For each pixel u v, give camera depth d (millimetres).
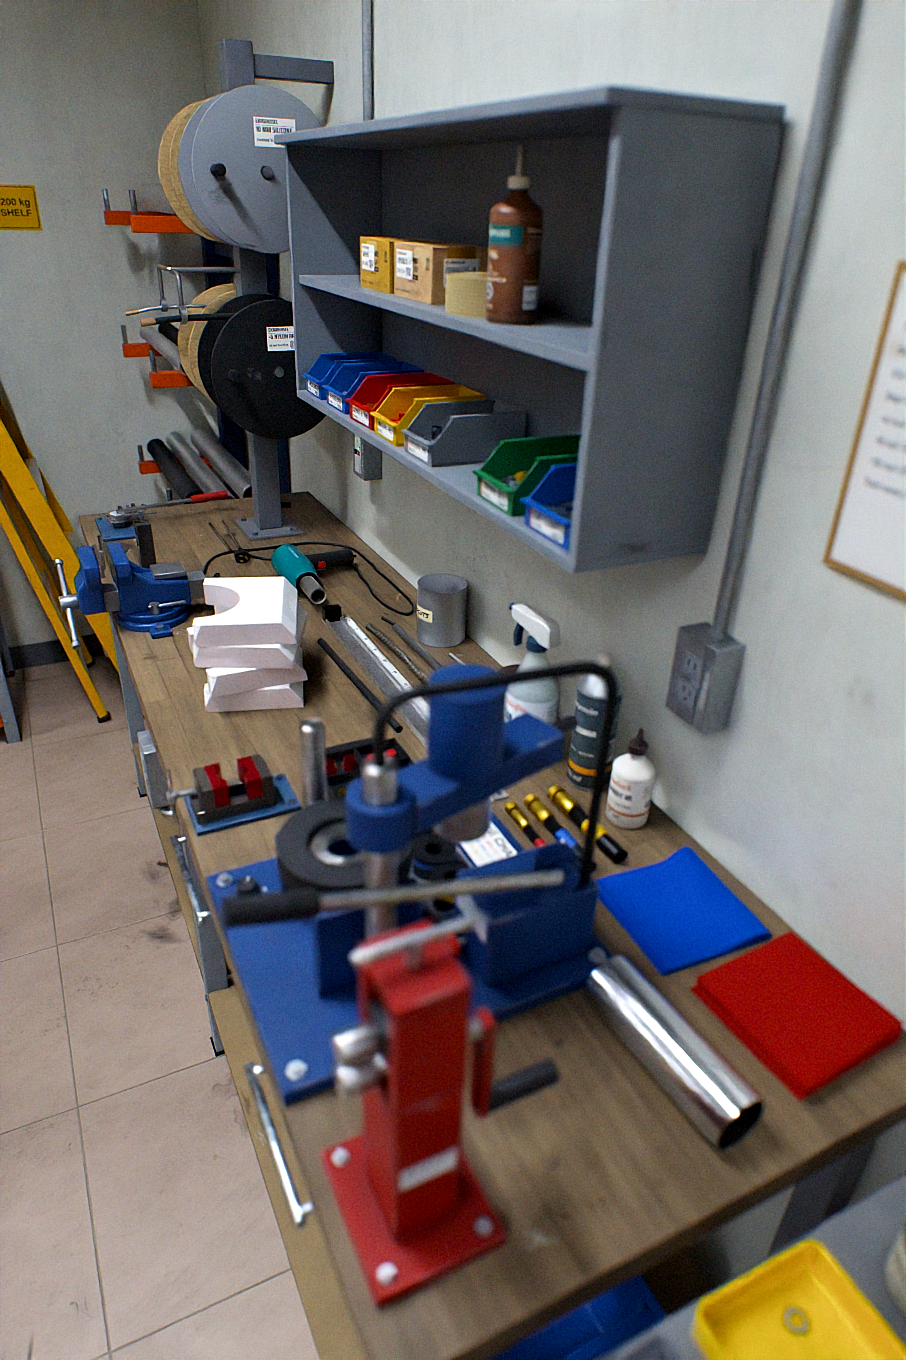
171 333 2867
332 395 1684
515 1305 698
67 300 2925
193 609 1838
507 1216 760
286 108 1712
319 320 1788
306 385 1823
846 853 993
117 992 2060
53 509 3136
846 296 857
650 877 1141
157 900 2332
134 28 2674
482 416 1341
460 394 1556
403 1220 713
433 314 1236
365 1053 627
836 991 963
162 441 3146
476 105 974
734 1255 1347
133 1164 1696
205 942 1758
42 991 2054
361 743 1372
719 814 1183
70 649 2920
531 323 1147
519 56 1263
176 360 2449
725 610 1073
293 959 983
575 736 1287
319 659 1660
